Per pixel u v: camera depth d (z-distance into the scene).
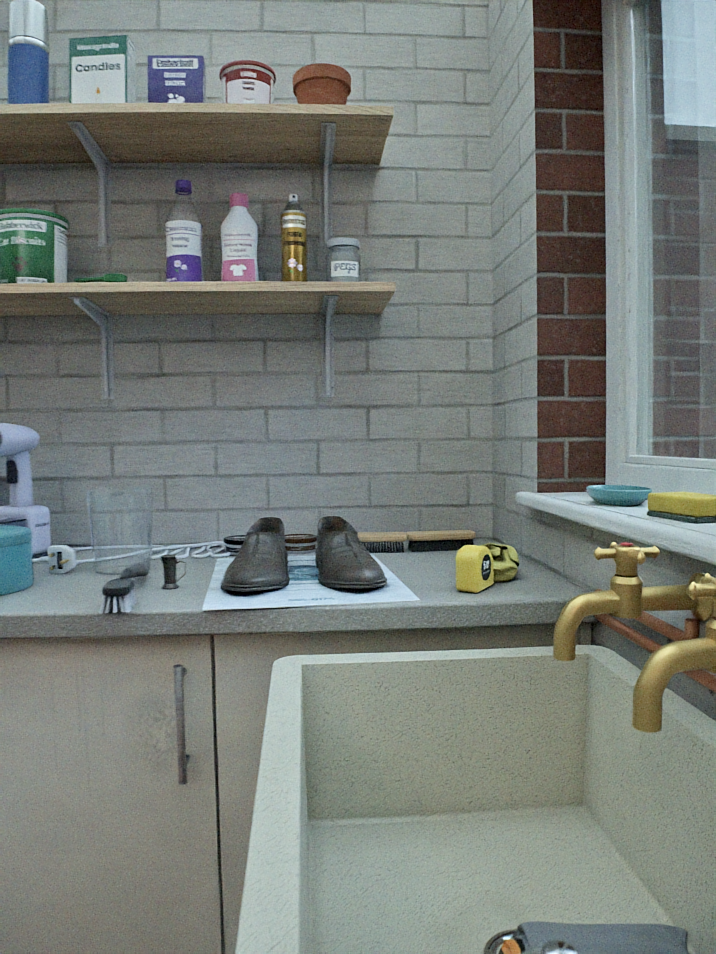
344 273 1.368
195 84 1.333
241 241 1.366
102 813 0.979
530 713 0.910
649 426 1.190
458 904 0.729
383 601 0.961
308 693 0.889
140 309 1.429
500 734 0.908
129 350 1.495
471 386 1.550
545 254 1.244
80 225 1.473
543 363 1.255
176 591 1.045
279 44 1.481
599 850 0.820
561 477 1.268
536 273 1.246
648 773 0.746
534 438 1.276
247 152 1.433
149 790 0.982
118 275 1.321
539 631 1.009
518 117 1.322
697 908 0.640
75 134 1.323
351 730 0.894
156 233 1.485
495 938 0.673
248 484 1.528
